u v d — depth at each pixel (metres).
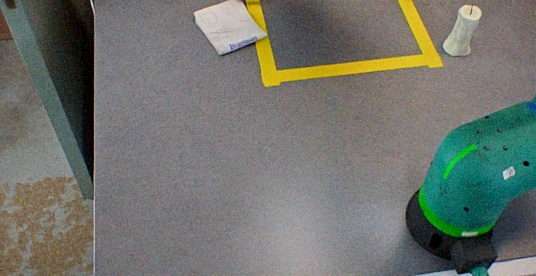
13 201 2.098
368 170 1.158
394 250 1.057
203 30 1.373
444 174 0.922
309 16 1.417
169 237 1.062
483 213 0.935
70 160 1.908
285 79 1.295
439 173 0.937
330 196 1.121
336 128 1.218
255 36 1.349
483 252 0.983
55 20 1.751
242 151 1.178
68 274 1.941
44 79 1.606
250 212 1.096
